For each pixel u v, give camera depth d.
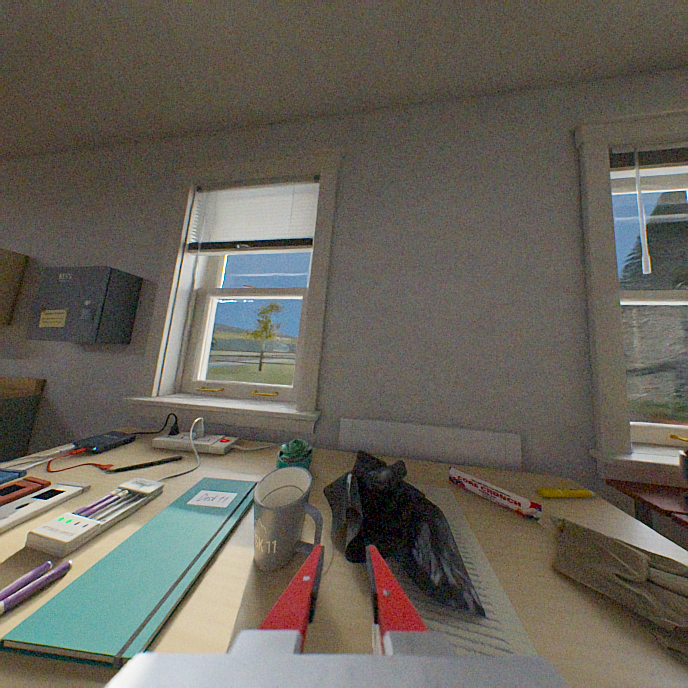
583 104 0.557
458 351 0.524
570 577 0.230
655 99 0.531
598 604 0.205
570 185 0.535
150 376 0.629
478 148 0.585
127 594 0.191
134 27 0.505
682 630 0.183
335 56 0.540
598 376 0.459
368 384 0.546
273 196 0.685
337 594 0.204
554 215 0.531
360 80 0.585
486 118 0.592
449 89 0.597
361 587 0.211
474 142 0.589
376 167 0.625
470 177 0.577
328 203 0.614
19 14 0.492
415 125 0.623
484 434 0.476
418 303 0.554
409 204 0.594
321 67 0.562
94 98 0.656
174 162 0.748
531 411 0.483
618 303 0.471
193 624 0.178
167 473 0.386
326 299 0.594
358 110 0.658
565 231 0.523
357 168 0.634
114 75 0.597
